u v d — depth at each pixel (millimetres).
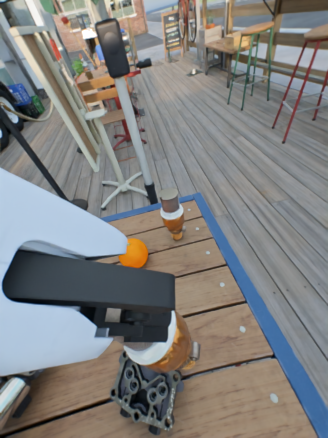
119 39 830
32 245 59
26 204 55
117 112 2239
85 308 94
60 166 2652
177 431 254
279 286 1077
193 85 4161
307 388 259
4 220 50
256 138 2213
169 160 2260
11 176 56
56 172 2542
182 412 263
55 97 1133
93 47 5306
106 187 2098
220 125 2629
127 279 67
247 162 1934
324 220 1319
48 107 5068
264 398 260
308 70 1700
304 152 1865
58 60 1274
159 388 257
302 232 1283
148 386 264
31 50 1073
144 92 4551
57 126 3892
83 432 269
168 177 2018
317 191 1503
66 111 1253
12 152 3272
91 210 1857
